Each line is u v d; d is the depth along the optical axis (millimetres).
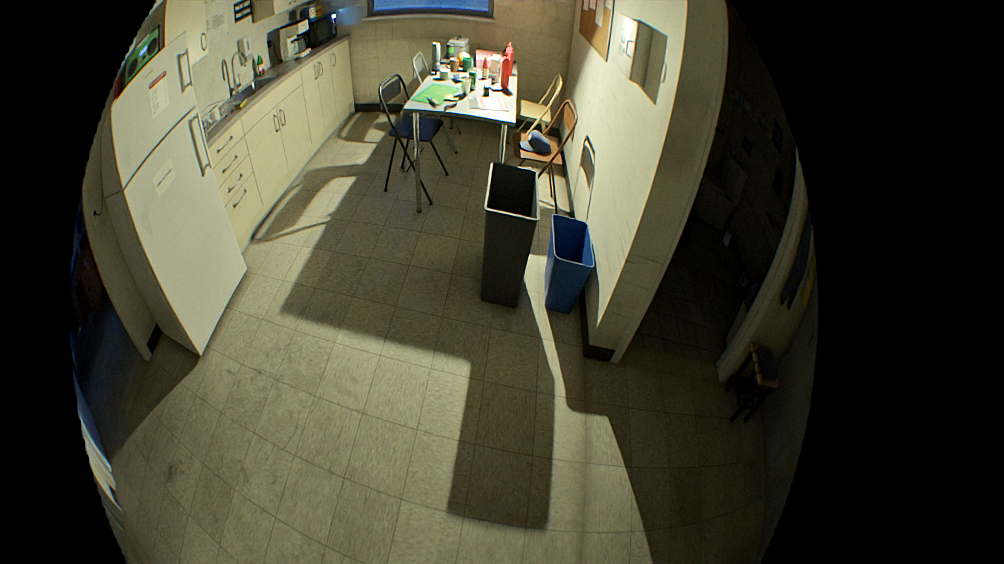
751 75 1408
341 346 1839
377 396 1673
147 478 1165
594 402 1647
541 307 2017
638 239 1242
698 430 1475
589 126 2068
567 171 2799
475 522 1326
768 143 1463
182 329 1522
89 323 1774
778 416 1129
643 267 1321
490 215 1610
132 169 858
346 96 3463
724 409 1521
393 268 2187
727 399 1560
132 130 765
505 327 1930
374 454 1498
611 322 1591
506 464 1479
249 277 2147
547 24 2625
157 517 1047
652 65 955
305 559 1176
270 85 2094
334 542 1242
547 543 1252
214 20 1554
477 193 2691
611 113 1565
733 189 2314
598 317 1639
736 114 2095
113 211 960
